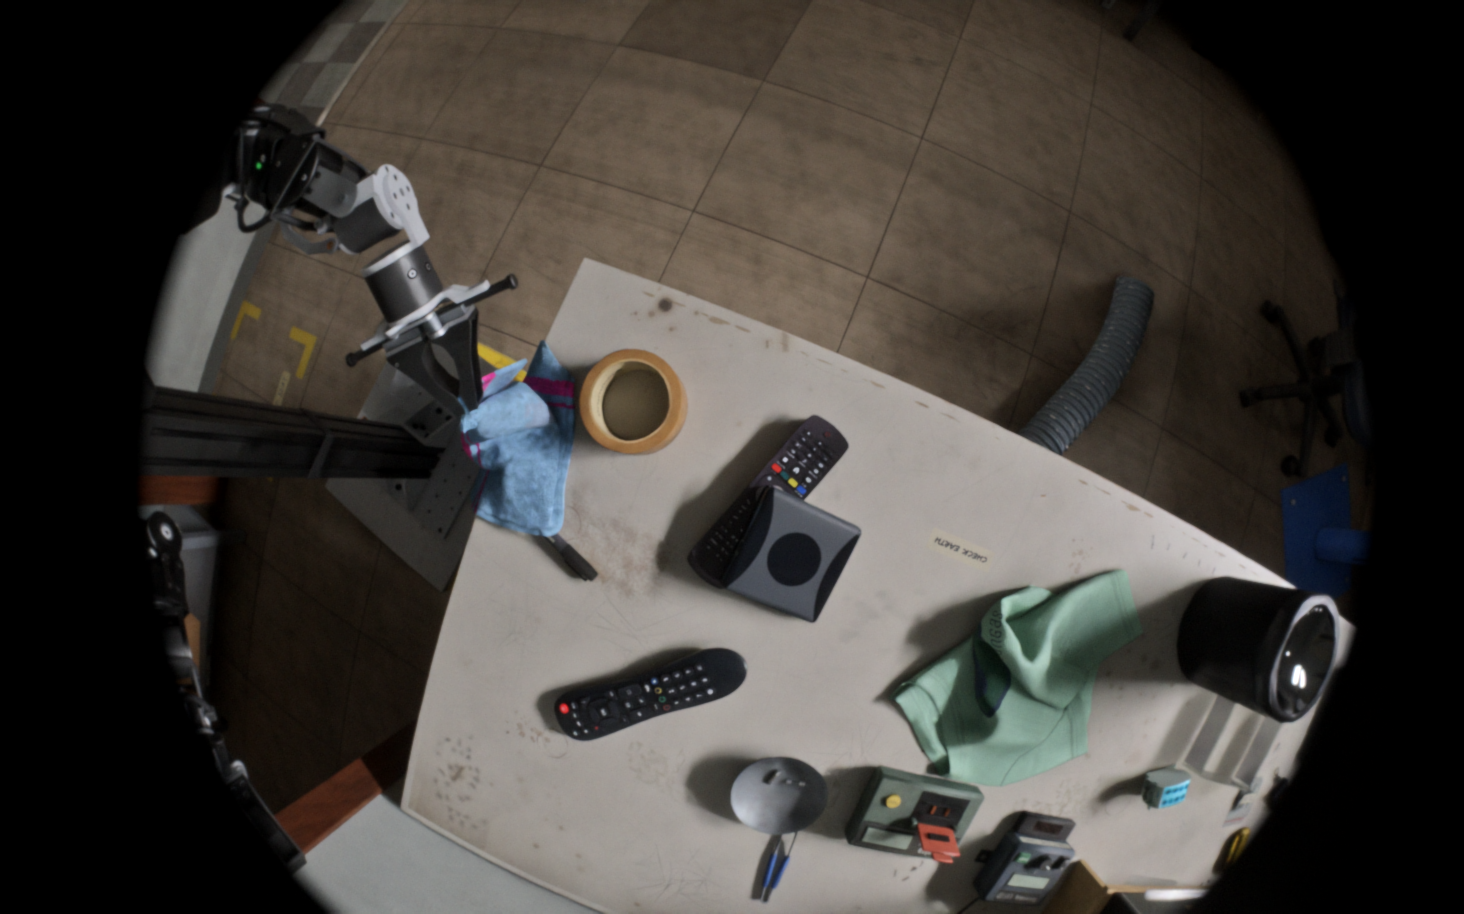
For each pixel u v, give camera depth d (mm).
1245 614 495
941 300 1378
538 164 1392
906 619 612
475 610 613
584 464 617
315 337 1380
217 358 1354
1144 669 608
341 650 1355
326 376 1377
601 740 608
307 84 1412
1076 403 1260
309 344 1379
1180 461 1365
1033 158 1390
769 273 1380
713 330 621
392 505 893
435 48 1409
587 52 1403
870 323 1376
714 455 617
